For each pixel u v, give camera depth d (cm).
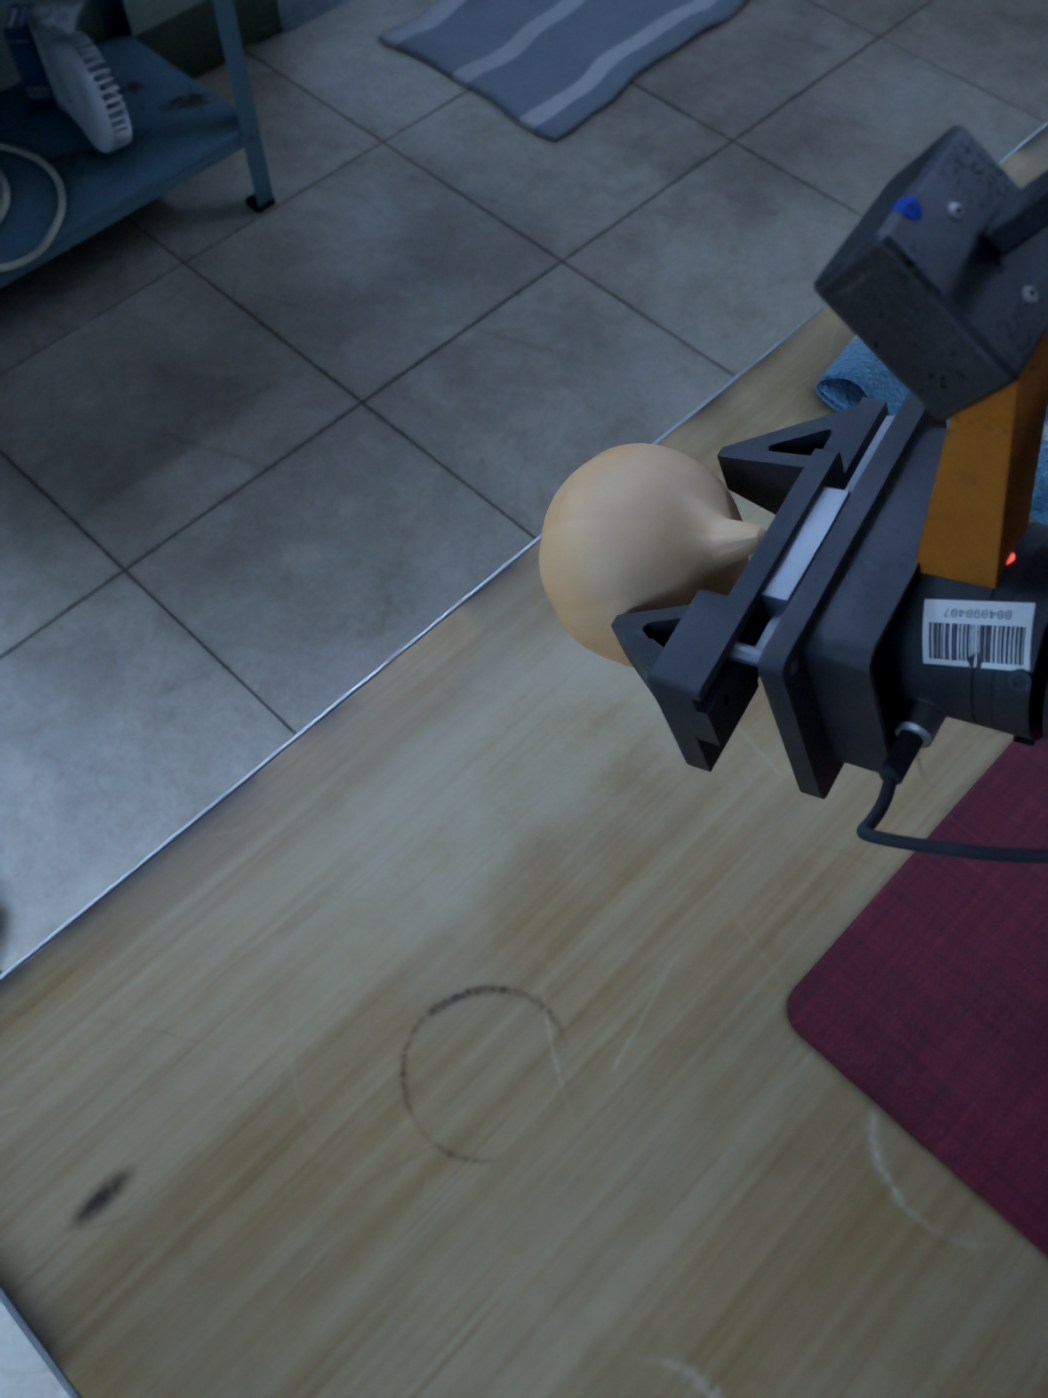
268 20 205.9
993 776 53.6
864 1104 46.7
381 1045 47.8
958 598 31.0
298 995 48.8
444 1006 48.6
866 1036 47.8
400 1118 46.4
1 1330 109.1
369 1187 45.2
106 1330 42.8
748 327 173.2
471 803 53.1
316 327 173.1
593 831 52.4
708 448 63.4
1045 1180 45.2
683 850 52.0
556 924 50.3
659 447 39.0
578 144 193.9
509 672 56.5
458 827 52.5
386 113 197.8
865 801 53.2
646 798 53.2
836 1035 47.9
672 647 32.2
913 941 49.8
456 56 203.9
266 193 183.8
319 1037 47.9
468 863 51.7
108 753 138.6
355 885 51.2
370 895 50.9
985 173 25.2
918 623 31.6
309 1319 42.9
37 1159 45.6
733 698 32.8
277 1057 47.5
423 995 48.8
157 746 139.0
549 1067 47.4
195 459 160.7
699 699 31.3
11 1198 44.9
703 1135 46.1
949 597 31.1
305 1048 47.7
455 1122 46.3
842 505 33.2
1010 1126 46.1
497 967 49.4
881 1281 43.6
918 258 23.8
